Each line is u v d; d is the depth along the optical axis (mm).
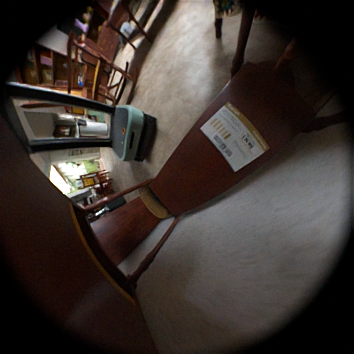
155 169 687
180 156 291
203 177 263
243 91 95
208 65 176
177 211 399
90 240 130
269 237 56
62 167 2062
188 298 52
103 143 529
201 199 293
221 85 206
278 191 89
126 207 607
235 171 188
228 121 156
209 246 148
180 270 126
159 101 438
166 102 414
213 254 119
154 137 581
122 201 1577
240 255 75
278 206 73
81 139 362
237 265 63
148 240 476
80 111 968
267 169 159
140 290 97
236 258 75
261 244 60
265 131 104
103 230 369
